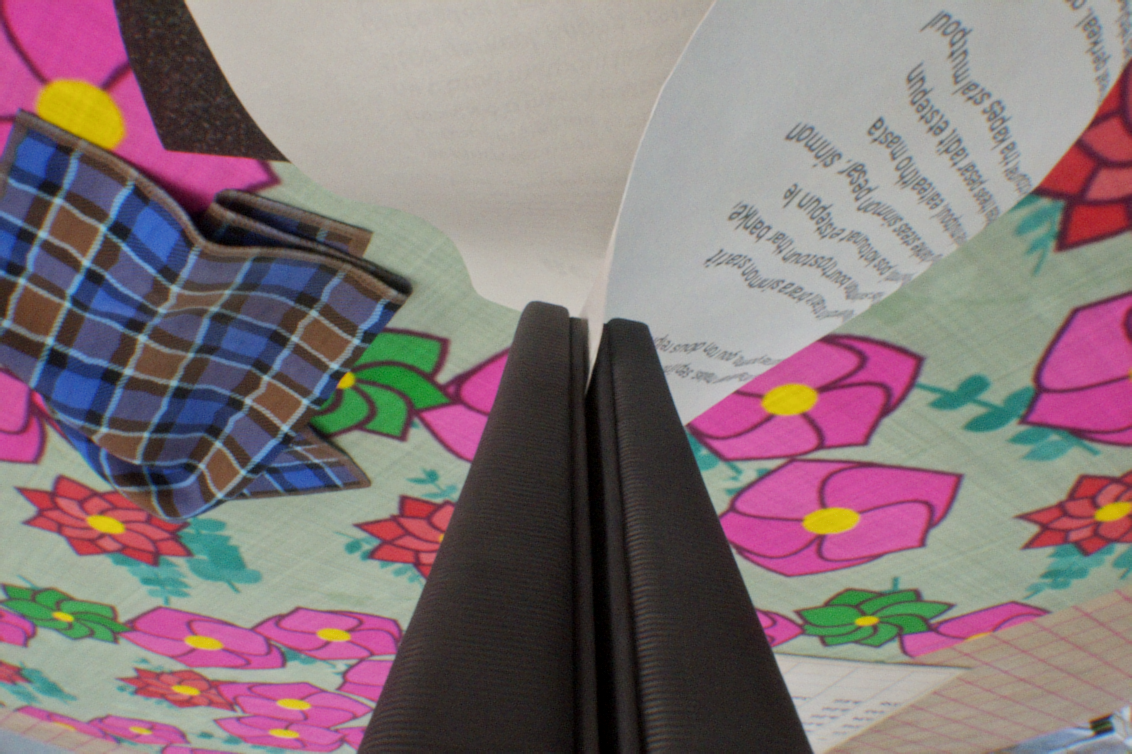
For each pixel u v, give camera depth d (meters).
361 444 0.353
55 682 0.626
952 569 0.434
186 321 0.287
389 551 0.430
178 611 0.498
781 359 0.164
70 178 0.243
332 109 0.135
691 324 0.120
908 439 0.342
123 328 0.289
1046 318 0.284
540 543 0.055
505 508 0.057
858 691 0.580
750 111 0.082
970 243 0.259
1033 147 0.114
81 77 0.218
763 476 0.367
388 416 0.337
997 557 0.423
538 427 0.063
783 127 0.088
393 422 0.341
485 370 0.313
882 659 0.535
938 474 0.363
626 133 0.138
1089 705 0.630
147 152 0.238
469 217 0.191
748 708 0.051
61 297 0.280
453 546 0.054
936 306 0.281
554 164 0.145
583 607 0.054
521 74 0.128
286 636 0.523
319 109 0.135
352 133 0.140
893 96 0.093
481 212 0.178
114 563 0.450
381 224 0.258
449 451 0.356
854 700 0.596
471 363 0.310
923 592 0.456
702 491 0.063
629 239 0.082
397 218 0.256
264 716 0.658
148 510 0.343
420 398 0.327
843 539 0.410
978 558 0.424
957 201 0.121
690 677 0.051
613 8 0.120
